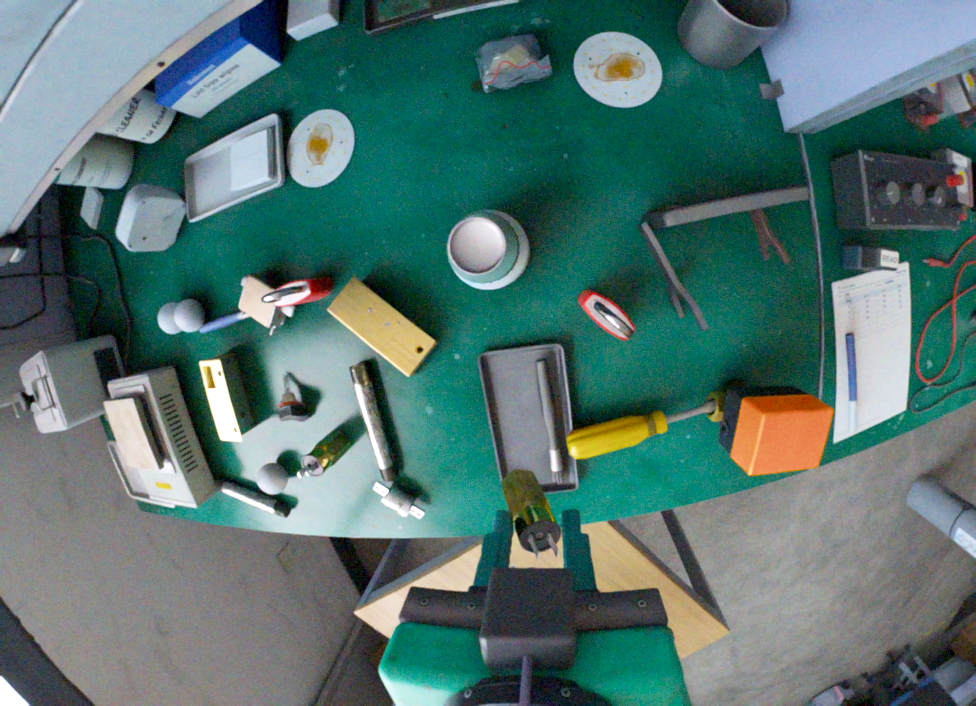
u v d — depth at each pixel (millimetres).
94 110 71
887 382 331
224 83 291
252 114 324
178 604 577
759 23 231
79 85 56
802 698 1646
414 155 327
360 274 356
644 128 305
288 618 931
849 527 1252
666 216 258
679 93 293
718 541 1298
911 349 321
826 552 1290
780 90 268
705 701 1623
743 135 296
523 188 327
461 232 249
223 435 369
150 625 475
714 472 374
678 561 1331
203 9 61
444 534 418
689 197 316
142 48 61
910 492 1179
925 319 310
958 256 285
